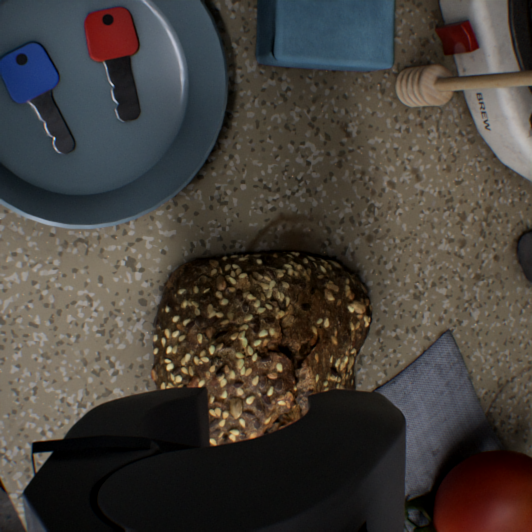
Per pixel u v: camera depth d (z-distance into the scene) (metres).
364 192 0.408
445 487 0.419
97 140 0.351
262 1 0.362
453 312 0.439
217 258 0.373
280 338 0.357
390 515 0.180
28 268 0.351
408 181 0.416
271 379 0.354
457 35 0.385
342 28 0.360
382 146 0.408
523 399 0.467
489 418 0.460
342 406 0.206
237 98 0.376
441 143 0.420
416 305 0.429
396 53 0.403
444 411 0.445
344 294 0.382
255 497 0.150
